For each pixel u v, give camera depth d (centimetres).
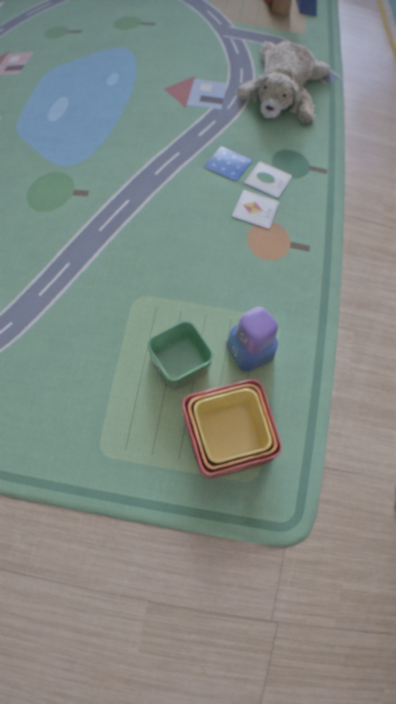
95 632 61.8
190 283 70.0
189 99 77.6
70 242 71.5
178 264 70.6
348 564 63.3
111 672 60.9
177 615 62.3
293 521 64.0
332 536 64.0
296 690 60.3
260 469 65.2
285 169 74.3
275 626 61.9
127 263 70.7
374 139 76.7
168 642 61.6
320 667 60.9
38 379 67.5
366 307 70.0
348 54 82.3
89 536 64.1
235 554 63.7
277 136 75.8
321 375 67.6
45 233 71.9
